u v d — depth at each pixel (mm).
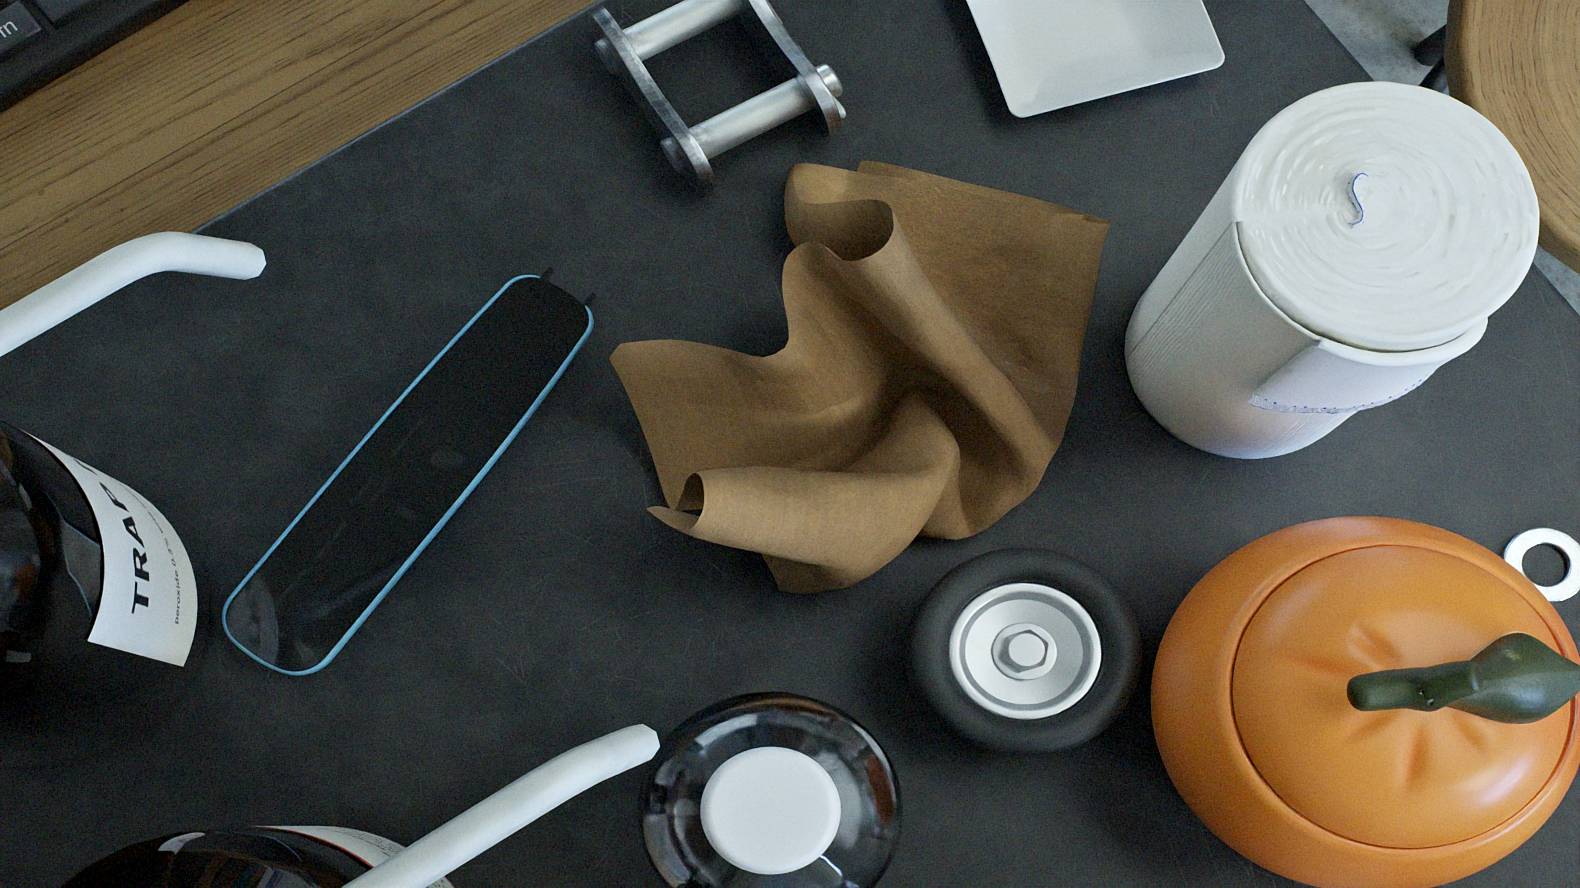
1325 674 515
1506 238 488
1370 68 1611
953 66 654
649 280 638
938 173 647
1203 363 559
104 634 520
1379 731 510
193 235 431
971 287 627
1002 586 580
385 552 608
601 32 626
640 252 640
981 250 622
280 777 606
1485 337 638
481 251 640
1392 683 495
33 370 631
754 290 638
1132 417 631
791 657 615
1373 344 486
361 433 628
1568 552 622
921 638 572
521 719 611
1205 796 543
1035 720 571
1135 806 608
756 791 475
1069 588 577
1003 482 607
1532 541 622
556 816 605
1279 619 525
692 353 586
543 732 610
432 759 608
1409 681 495
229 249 440
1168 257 642
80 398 629
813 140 648
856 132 649
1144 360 609
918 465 585
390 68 810
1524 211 490
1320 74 655
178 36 812
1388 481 628
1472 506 627
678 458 617
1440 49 1566
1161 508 626
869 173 643
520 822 395
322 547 608
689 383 599
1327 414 565
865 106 651
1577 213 1108
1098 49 655
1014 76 646
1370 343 485
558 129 648
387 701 611
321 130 804
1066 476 627
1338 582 525
